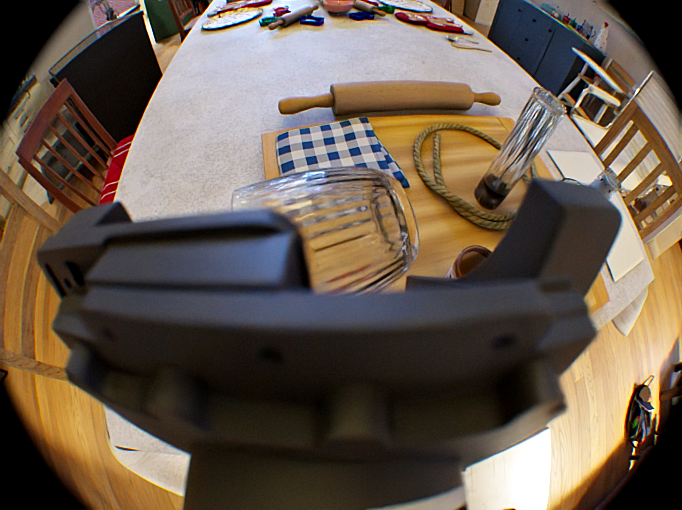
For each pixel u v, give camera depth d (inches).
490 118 16.78
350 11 27.19
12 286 36.26
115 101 42.19
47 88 45.01
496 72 22.00
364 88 15.01
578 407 34.03
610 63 41.34
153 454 9.46
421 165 13.72
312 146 13.93
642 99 25.64
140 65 42.03
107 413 8.49
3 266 9.47
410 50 21.96
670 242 40.28
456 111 17.76
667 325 39.60
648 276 12.95
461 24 26.55
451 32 26.22
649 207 20.88
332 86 15.03
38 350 31.73
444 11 31.61
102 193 26.86
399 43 22.59
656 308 42.24
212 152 15.07
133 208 13.31
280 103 14.92
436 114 17.35
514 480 9.78
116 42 31.59
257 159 14.84
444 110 17.66
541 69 66.80
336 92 14.78
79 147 44.63
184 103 17.46
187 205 13.45
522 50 70.74
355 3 26.70
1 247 9.23
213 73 19.34
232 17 27.03
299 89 17.89
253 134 15.73
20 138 43.53
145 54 41.07
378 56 20.79
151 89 49.64
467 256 10.20
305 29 23.54
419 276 4.89
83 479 21.34
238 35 23.32
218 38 23.32
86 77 30.57
